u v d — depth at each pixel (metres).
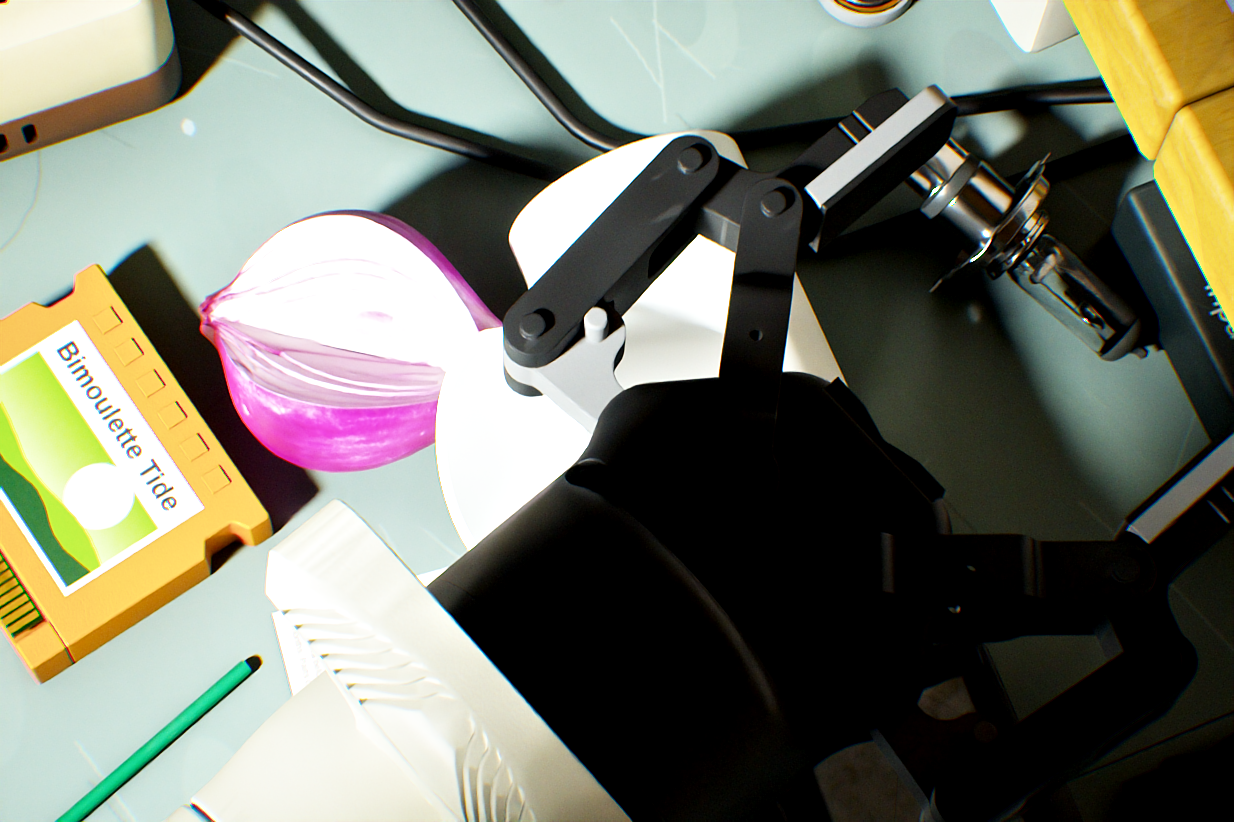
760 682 0.588
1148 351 0.907
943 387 0.901
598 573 0.587
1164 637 0.610
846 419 0.625
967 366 0.904
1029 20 0.839
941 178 0.923
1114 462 0.895
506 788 0.534
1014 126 0.930
